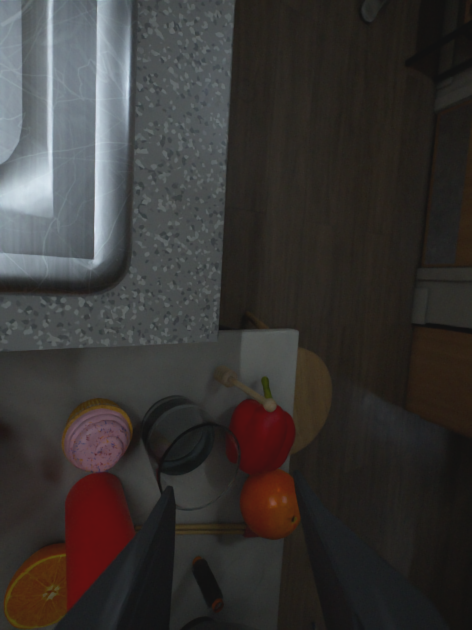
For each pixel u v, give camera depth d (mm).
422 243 1741
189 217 175
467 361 1548
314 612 1653
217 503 408
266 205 1253
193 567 402
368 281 1573
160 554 129
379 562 100
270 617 474
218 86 175
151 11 155
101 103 147
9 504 299
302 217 1341
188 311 181
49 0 134
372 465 1747
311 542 130
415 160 1640
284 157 1268
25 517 306
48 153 140
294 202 1314
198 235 178
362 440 1684
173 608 394
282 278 1327
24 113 139
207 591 360
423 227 1730
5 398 288
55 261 145
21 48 136
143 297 168
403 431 1848
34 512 309
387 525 1875
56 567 294
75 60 141
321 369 869
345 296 1510
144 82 157
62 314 151
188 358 368
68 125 142
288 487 380
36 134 139
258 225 1246
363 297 1569
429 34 1586
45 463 309
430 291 1689
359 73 1402
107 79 146
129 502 353
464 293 1547
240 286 1238
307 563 1587
